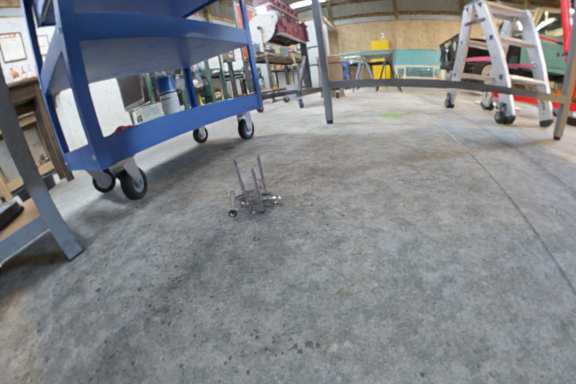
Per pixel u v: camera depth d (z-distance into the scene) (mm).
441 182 389
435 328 155
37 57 384
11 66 1311
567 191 252
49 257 339
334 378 141
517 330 116
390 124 919
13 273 286
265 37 1588
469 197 324
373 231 300
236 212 399
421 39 5339
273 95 2286
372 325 178
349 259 262
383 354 149
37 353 141
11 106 189
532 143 531
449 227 271
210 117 686
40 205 263
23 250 379
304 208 386
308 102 2517
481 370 105
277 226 350
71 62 272
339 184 448
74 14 239
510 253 194
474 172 403
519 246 197
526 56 1998
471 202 310
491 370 100
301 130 997
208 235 354
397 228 295
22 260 333
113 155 411
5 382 97
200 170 686
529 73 2334
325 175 499
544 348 90
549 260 158
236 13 2853
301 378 145
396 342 156
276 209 397
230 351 174
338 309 202
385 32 5759
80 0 358
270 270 267
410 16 5161
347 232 309
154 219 432
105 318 207
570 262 139
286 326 194
